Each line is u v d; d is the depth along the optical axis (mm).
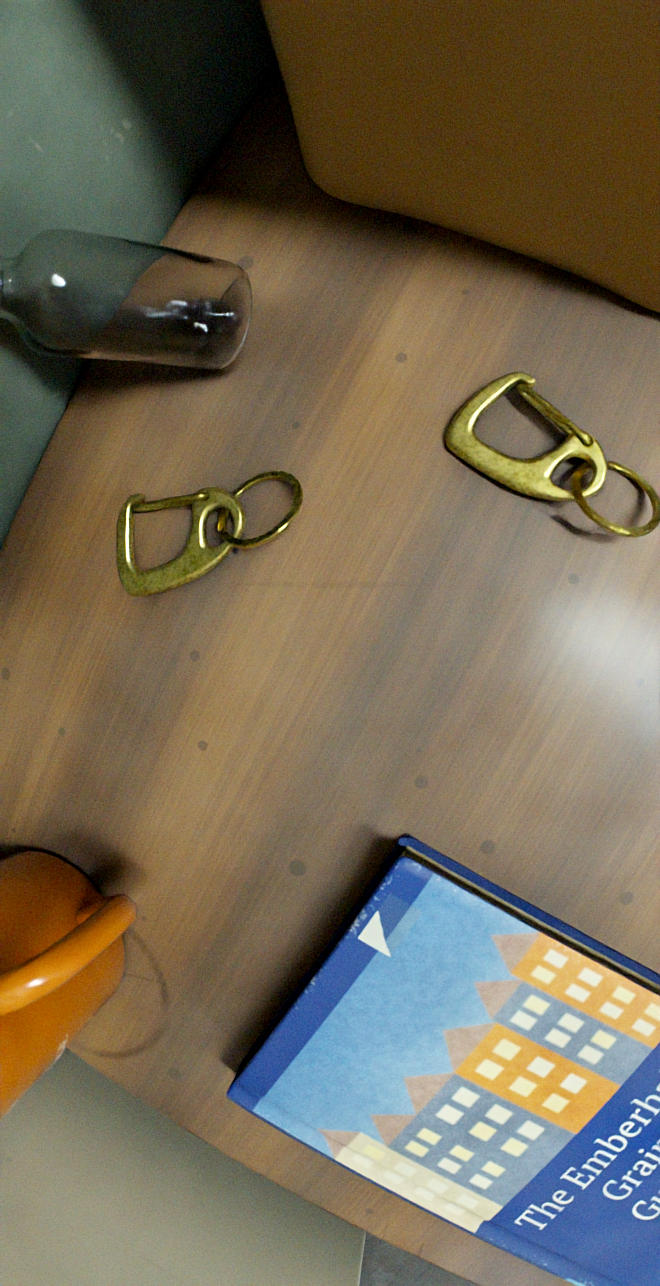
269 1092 173
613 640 173
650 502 170
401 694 187
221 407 199
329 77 131
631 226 138
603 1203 149
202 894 201
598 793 174
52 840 214
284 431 194
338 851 191
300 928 193
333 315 191
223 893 199
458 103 125
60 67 129
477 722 182
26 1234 149
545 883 177
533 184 142
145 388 205
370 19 109
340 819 191
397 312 186
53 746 213
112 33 134
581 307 173
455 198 162
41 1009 150
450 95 124
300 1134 171
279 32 121
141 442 205
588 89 104
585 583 175
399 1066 164
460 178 153
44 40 120
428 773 185
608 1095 150
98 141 155
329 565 191
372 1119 165
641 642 171
